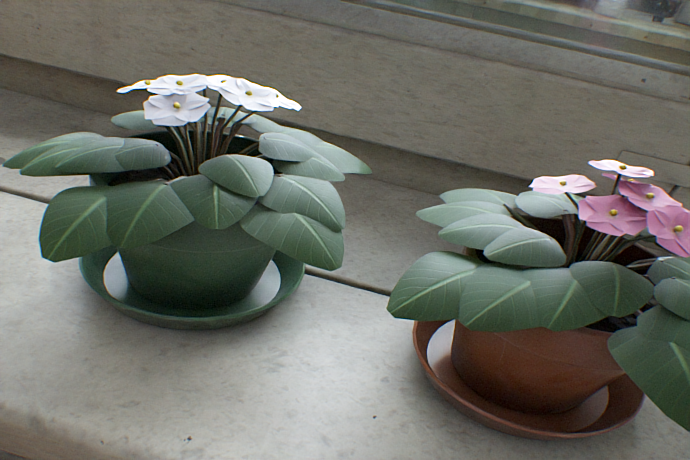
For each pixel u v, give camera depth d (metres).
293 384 0.269
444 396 0.269
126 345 0.273
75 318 0.283
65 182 0.383
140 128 0.265
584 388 0.251
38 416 0.235
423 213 0.271
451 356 0.293
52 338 0.270
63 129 0.445
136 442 0.231
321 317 0.311
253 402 0.257
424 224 0.407
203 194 0.236
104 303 0.294
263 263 0.292
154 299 0.293
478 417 0.258
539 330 0.224
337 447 0.244
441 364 0.291
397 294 0.229
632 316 0.255
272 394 0.262
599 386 0.254
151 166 0.243
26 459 0.405
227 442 0.238
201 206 0.233
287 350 0.287
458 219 0.257
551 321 0.207
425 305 0.221
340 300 0.325
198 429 0.241
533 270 0.224
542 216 0.257
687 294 0.220
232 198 0.238
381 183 0.449
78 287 0.301
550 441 0.263
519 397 0.261
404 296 0.227
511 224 0.247
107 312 0.289
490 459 0.250
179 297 0.287
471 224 0.247
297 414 0.255
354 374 0.280
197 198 0.235
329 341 0.296
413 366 0.290
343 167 0.292
